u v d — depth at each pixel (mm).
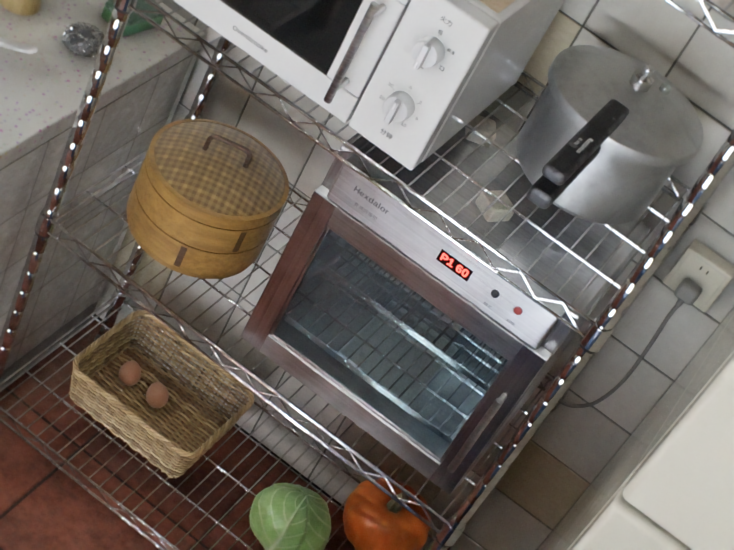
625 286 1992
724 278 2416
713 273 2422
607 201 2161
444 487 2367
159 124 2804
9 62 2446
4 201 2415
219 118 2826
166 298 3118
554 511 2871
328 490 3146
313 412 3062
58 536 2827
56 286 2891
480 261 2089
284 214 2857
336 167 2211
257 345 2423
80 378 2790
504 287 2130
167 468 2801
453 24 1951
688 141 2143
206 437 2911
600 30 2365
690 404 1832
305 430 2410
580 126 2093
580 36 2387
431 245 2159
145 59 2588
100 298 3217
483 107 2248
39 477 2904
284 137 2772
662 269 2510
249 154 2464
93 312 3031
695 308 2513
